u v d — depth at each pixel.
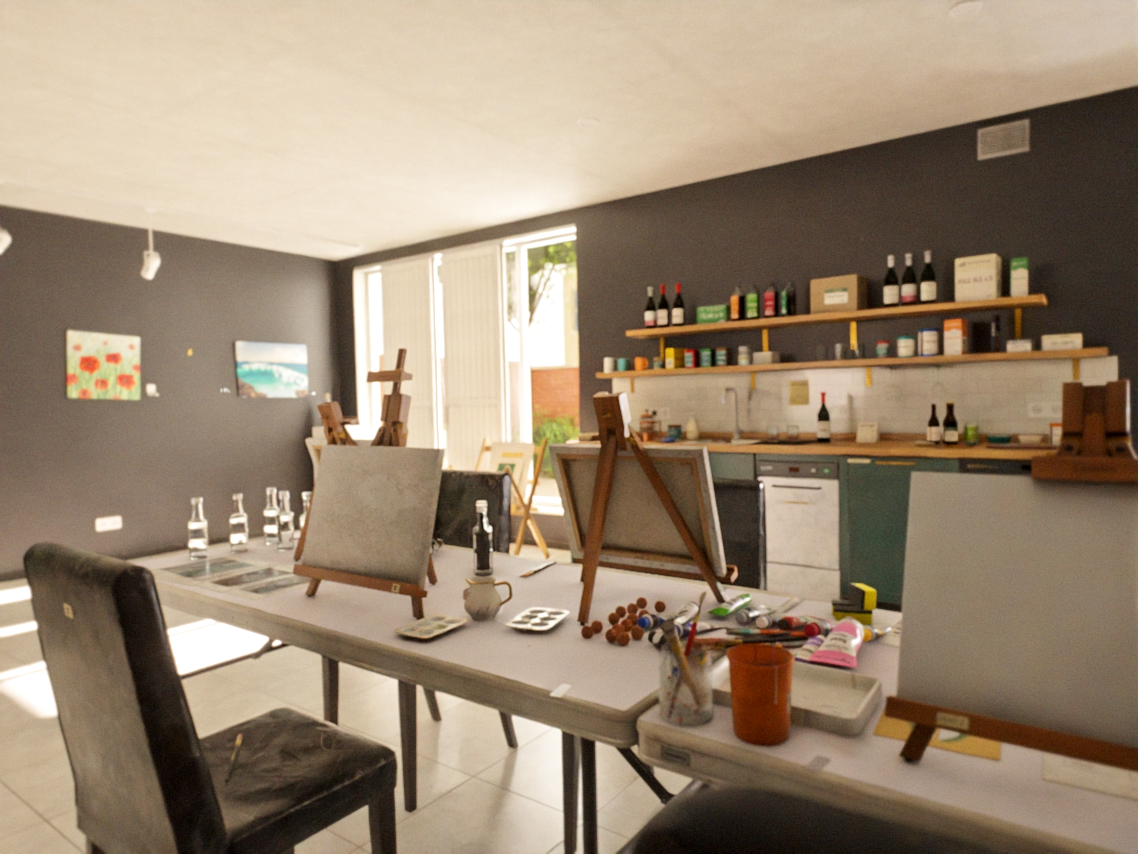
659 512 1.647
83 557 1.203
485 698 1.229
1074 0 2.780
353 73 3.250
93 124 3.759
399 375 1.669
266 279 6.768
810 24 2.914
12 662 3.496
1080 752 0.783
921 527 0.957
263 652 2.327
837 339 4.477
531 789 2.243
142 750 1.149
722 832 0.402
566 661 1.273
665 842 0.475
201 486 6.285
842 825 0.387
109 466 5.702
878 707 1.067
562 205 5.527
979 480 0.935
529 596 1.706
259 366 6.694
